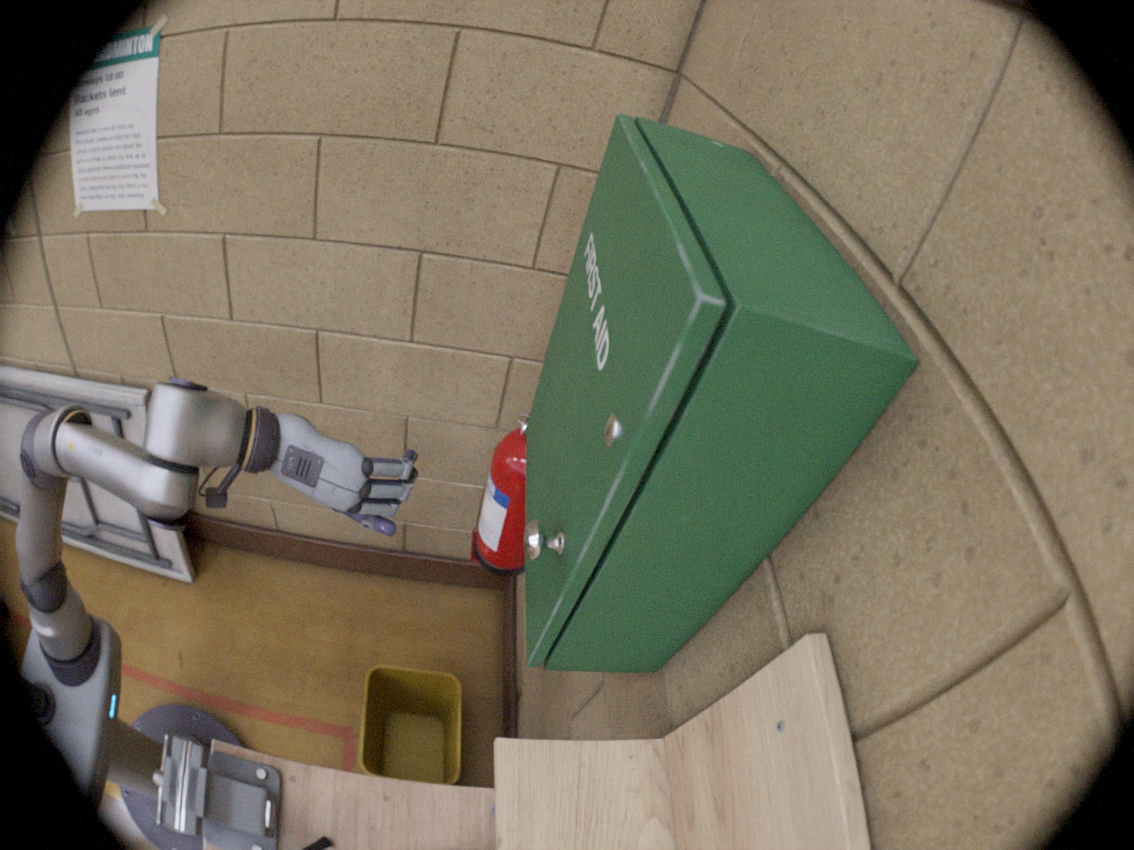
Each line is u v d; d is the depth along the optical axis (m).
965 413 0.250
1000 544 0.213
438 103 0.813
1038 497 0.195
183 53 0.620
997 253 0.226
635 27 0.736
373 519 0.566
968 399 0.251
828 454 0.343
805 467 0.351
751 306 0.262
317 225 0.956
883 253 0.328
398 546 1.741
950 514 0.252
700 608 0.486
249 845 0.531
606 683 0.772
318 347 1.168
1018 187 0.205
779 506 0.380
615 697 0.725
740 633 0.451
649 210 0.352
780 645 0.390
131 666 1.254
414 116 0.825
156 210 0.843
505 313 1.146
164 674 1.297
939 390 0.272
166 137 0.737
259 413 0.465
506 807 0.419
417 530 1.680
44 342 0.995
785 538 0.413
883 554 0.302
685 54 0.777
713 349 0.282
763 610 0.424
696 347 0.278
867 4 0.314
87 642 0.628
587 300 0.510
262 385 1.223
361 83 0.763
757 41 0.521
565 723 0.960
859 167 0.352
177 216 0.867
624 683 0.702
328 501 0.515
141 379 1.157
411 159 0.884
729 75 0.600
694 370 0.289
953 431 0.258
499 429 1.393
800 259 0.333
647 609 0.479
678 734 0.477
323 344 1.158
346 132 0.826
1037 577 0.185
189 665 1.360
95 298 0.950
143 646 1.322
